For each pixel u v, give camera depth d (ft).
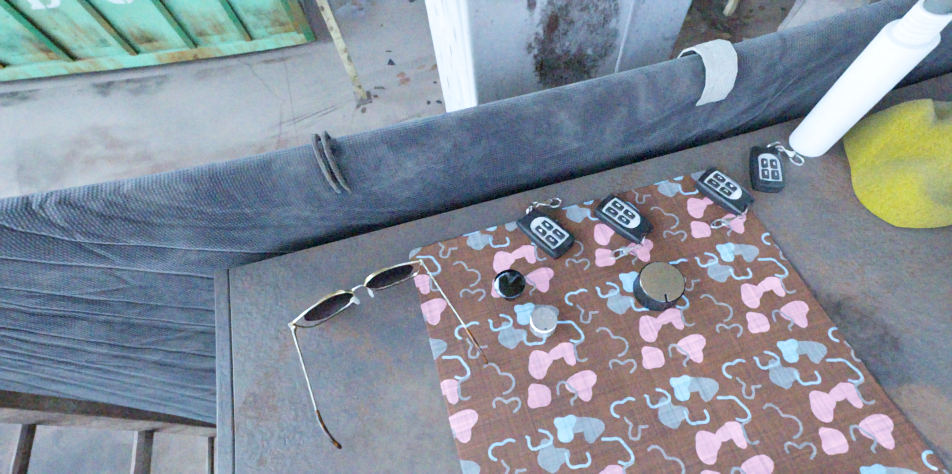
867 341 1.165
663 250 1.283
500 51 1.819
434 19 2.593
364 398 1.095
